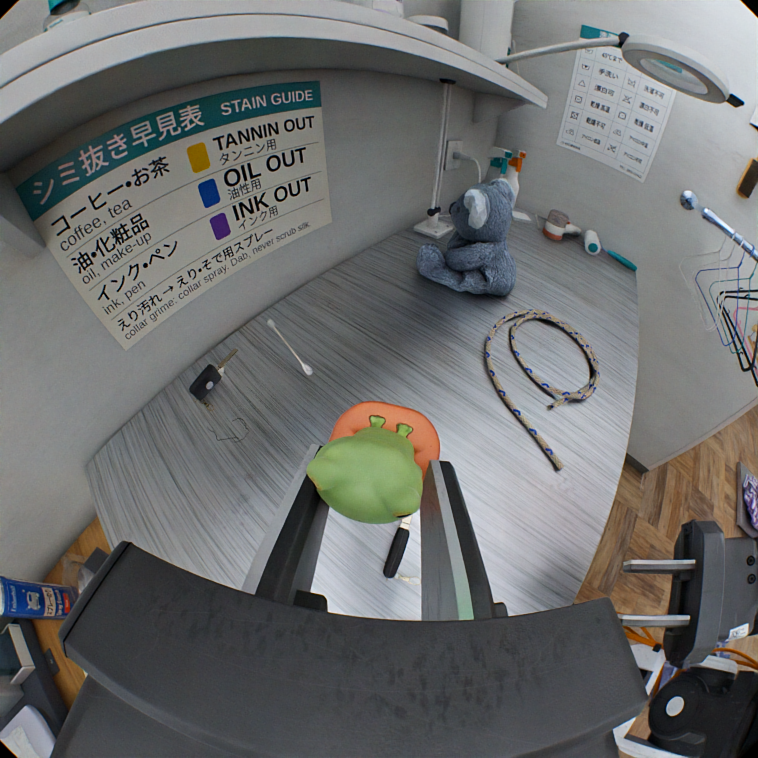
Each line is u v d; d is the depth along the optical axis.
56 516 0.234
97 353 0.242
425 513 0.086
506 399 0.336
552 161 0.614
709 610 0.061
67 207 0.132
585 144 0.502
